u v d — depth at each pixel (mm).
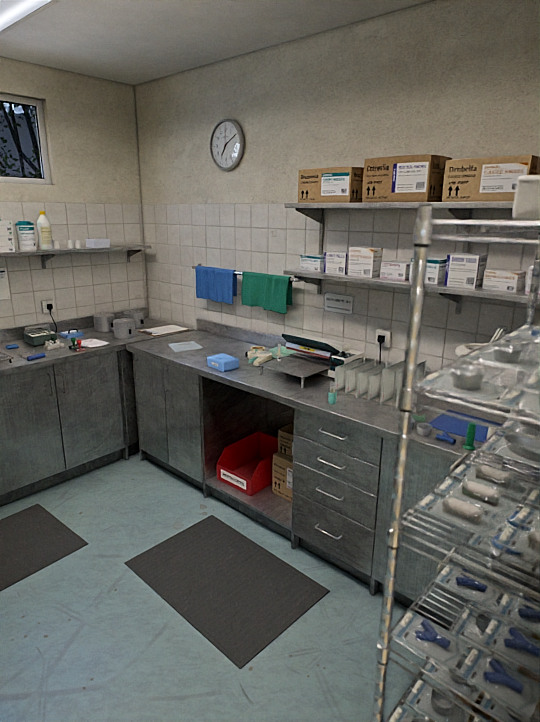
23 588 2405
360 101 2538
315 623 2216
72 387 3194
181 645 2098
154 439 3419
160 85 3544
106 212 3780
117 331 3505
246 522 2932
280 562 2593
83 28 2579
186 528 2872
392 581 1094
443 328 2488
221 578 2477
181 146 3527
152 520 2943
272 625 2197
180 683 1929
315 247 2916
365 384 2460
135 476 3429
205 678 1951
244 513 3005
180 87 3410
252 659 2035
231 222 3343
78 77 3431
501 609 1264
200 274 3528
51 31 2627
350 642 2120
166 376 3159
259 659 2036
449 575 1381
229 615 2250
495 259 2252
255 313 3368
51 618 2230
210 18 2430
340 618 2245
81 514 2995
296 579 2474
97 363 3293
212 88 3211
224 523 2914
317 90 2693
